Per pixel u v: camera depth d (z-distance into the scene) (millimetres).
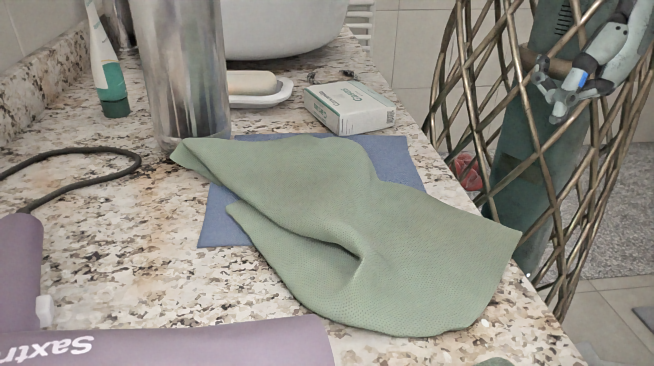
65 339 184
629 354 1189
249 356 194
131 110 570
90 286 307
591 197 603
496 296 303
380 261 305
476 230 362
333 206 334
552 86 396
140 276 316
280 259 317
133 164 440
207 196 403
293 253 318
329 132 521
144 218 374
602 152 728
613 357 1180
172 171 441
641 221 1693
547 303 673
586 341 1177
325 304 277
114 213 380
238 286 308
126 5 760
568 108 375
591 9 456
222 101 446
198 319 283
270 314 288
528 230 580
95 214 378
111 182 422
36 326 231
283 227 341
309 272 300
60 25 670
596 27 585
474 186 1862
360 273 275
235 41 650
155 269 322
